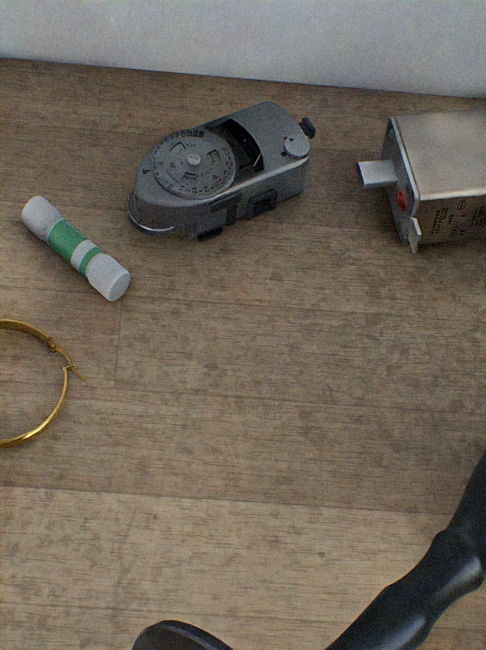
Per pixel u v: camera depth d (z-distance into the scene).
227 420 0.484
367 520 0.465
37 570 0.442
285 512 0.464
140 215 0.518
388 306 0.521
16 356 0.491
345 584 0.450
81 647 0.428
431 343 0.513
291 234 0.538
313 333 0.510
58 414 0.475
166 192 0.513
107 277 0.501
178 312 0.510
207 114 0.573
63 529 0.452
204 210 0.517
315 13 0.565
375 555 0.457
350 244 0.538
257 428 0.483
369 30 0.571
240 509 0.463
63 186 0.542
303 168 0.533
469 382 0.504
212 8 0.563
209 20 0.568
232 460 0.474
